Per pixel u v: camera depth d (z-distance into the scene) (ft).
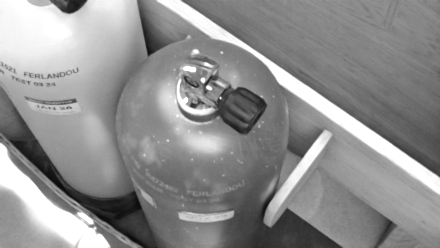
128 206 4.673
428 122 3.998
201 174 2.784
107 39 2.955
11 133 4.789
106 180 4.181
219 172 2.786
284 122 2.913
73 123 3.352
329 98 4.562
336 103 4.555
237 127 2.571
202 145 2.759
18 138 4.874
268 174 2.916
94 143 3.625
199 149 2.760
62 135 3.502
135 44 3.171
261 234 4.068
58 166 4.159
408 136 4.285
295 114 3.480
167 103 2.795
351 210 4.824
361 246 4.756
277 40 4.379
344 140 3.358
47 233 4.793
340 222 4.802
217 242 3.538
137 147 2.837
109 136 3.612
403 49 3.580
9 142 4.509
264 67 2.944
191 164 2.772
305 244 4.744
